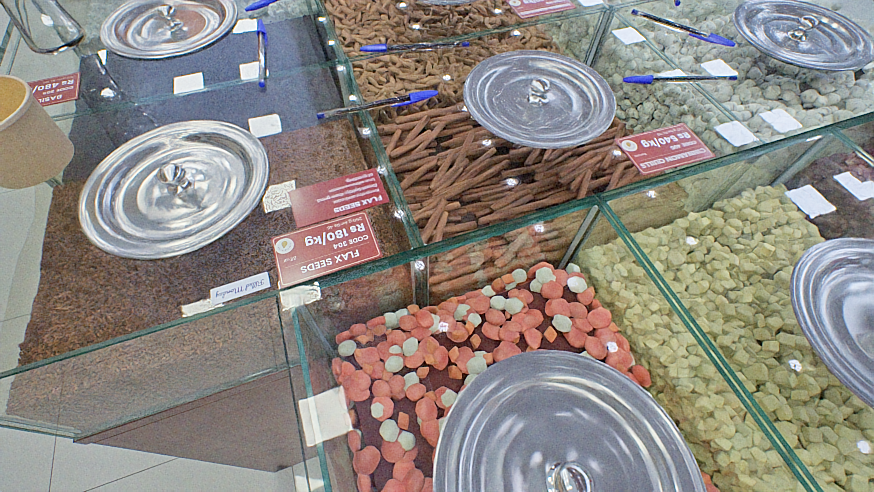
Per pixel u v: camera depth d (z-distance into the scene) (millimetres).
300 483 1055
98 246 375
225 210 412
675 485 278
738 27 584
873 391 312
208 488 1047
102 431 471
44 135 402
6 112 426
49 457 1082
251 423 643
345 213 400
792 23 610
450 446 289
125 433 497
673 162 441
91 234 383
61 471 1065
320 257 372
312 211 401
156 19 600
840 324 351
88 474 1062
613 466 291
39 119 396
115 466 1072
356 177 426
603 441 300
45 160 409
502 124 484
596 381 314
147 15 607
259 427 677
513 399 315
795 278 363
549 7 612
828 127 475
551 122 487
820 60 561
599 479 286
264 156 438
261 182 420
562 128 482
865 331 347
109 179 422
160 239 392
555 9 609
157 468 1070
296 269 365
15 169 395
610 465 291
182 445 613
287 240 382
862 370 330
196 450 659
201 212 409
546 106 500
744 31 580
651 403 305
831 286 372
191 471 1067
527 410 311
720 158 451
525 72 540
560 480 263
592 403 315
